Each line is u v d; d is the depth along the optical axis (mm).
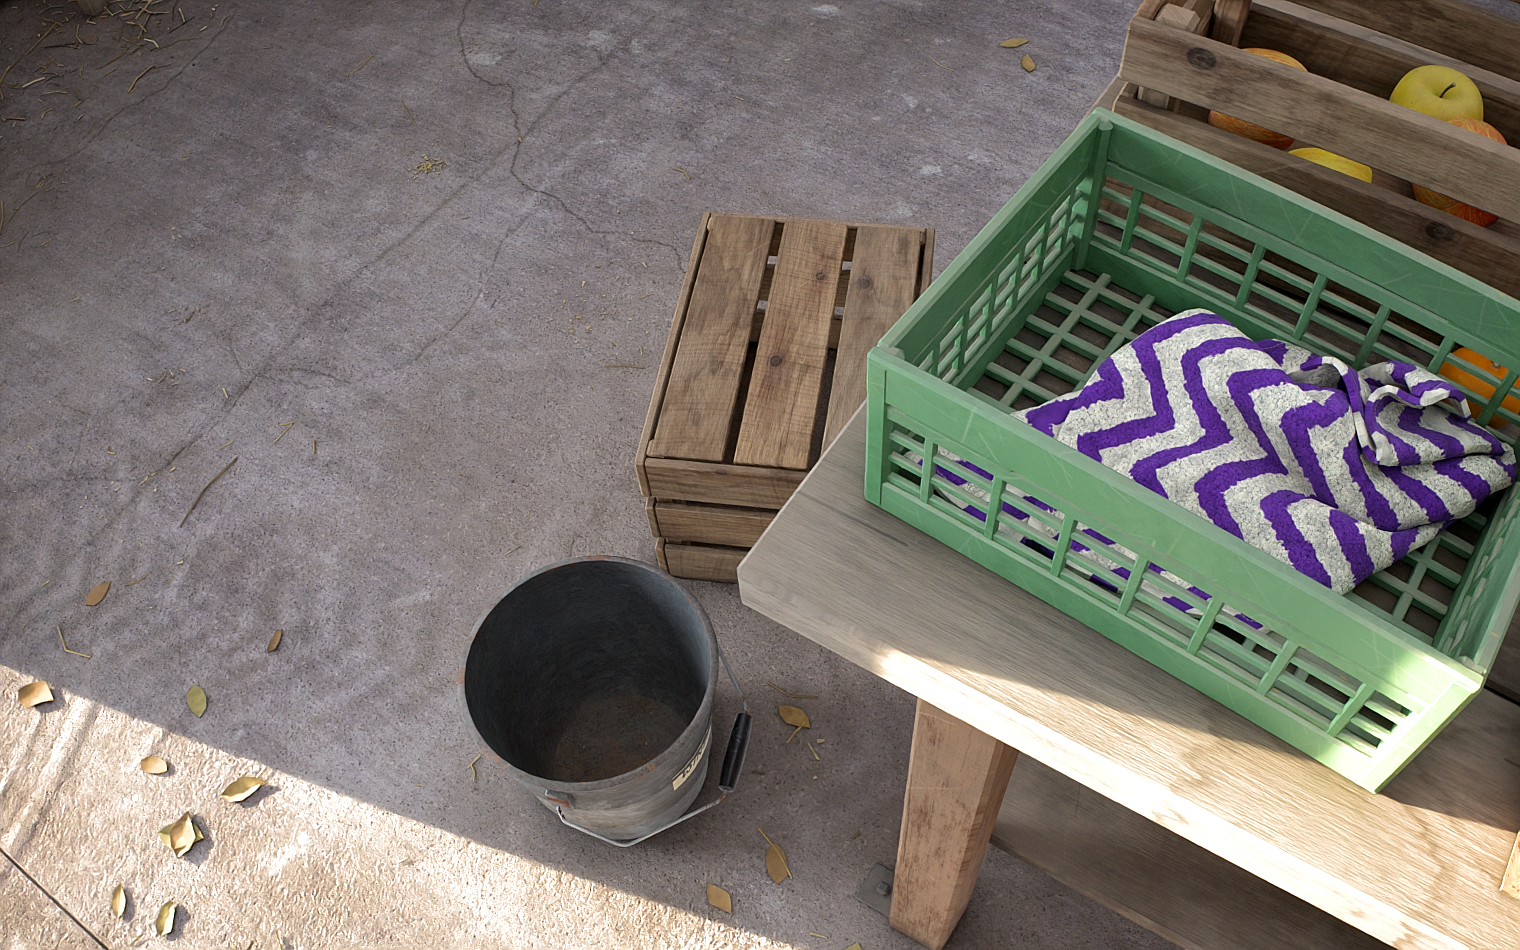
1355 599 669
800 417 1421
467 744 1503
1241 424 685
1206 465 677
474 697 1276
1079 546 686
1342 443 647
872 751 1482
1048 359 766
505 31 2294
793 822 1439
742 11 2294
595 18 2302
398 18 2343
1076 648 669
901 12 2277
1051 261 777
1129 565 610
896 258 1553
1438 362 686
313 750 1503
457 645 1576
